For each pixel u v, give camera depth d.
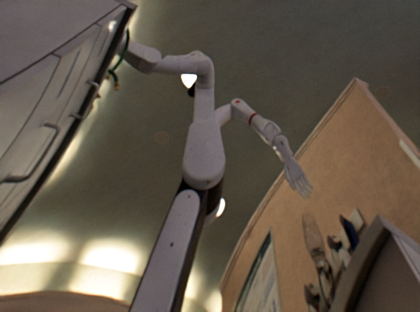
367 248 1.019
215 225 3.930
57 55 0.494
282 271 2.105
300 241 2.015
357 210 1.683
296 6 2.956
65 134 0.892
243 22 3.010
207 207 0.911
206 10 2.963
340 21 3.013
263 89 3.279
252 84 3.257
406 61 3.171
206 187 0.883
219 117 1.541
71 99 0.715
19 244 3.800
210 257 4.054
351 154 1.868
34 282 3.806
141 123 3.419
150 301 0.700
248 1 2.934
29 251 3.837
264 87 3.271
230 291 2.621
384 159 1.651
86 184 3.669
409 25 3.033
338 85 3.268
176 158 3.594
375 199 1.626
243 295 2.431
